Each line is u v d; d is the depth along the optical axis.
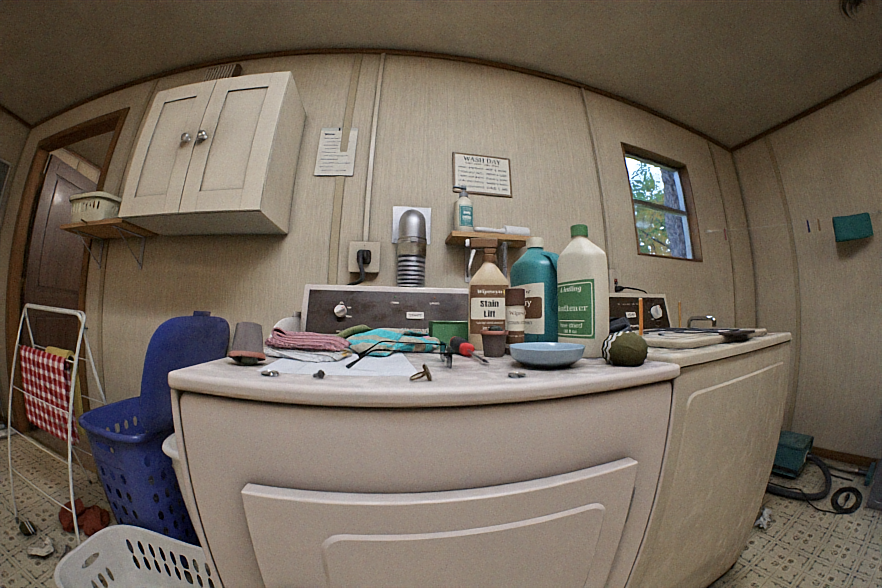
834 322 0.845
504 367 0.442
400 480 0.299
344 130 1.195
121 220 0.801
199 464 0.265
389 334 0.614
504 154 1.292
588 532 0.295
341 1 0.939
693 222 1.477
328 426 0.295
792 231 1.179
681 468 0.427
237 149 0.845
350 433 0.298
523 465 0.319
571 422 0.333
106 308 0.960
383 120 1.230
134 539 0.476
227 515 0.262
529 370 0.411
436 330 0.767
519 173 1.292
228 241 1.089
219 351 0.962
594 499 0.303
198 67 1.116
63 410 0.511
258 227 1.015
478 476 0.311
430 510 0.277
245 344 0.370
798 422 0.993
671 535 0.413
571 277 0.545
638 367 0.376
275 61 1.189
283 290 1.106
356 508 0.267
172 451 0.570
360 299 0.912
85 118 0.984
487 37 1.169
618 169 1.387
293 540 0.251
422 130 1.249
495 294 0.683
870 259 0.574
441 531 0.275
